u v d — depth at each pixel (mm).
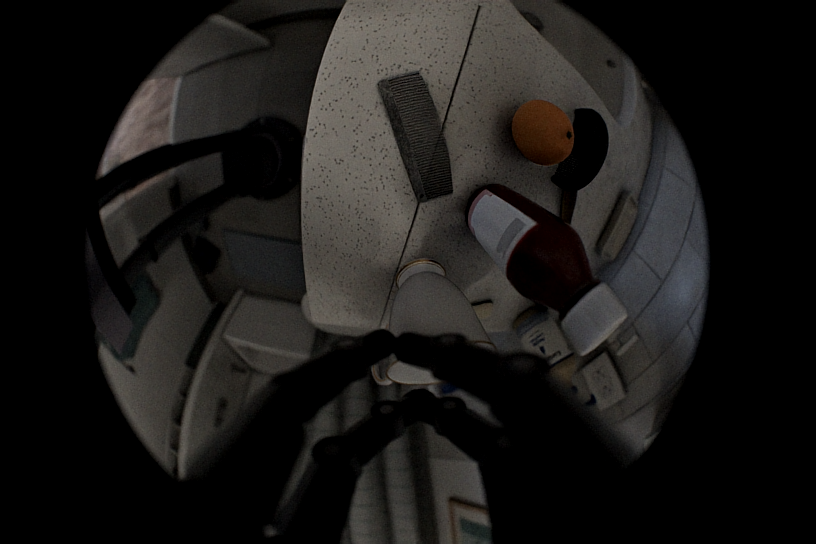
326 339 1205
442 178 135
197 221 445
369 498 378
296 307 1408
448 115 104
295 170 793
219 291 1334
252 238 1031
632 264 158
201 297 1159
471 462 396
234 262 1133
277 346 1079
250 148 590
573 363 166
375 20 50
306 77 528
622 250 183
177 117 351
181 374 683
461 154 123
